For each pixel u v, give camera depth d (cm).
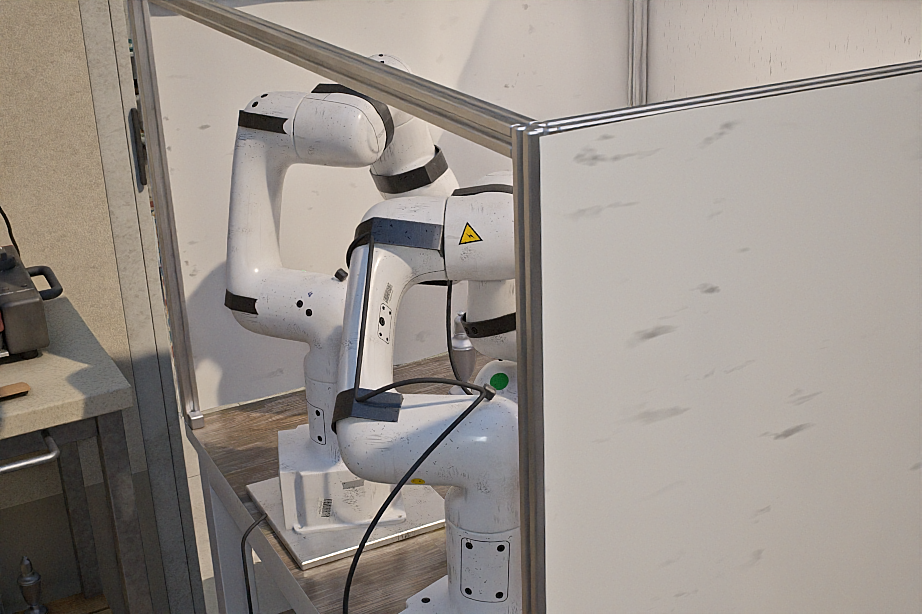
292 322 135.6
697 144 72.6
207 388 172.0
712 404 79.7
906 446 90.7
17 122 205.8
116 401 169.9
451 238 112.6
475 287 125.3
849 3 146.8
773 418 82.6
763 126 74.2
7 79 202.9
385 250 112.7
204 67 157.1
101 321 223.9
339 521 140.4
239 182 136.9
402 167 143.4
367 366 108.0
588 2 180.1
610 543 79.6
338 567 135.3
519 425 76.3
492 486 105.1
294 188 168.0
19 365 177.9
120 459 176.5
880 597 95.5
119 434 175.2
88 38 207.8
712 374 78.8
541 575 78.9
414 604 114.2
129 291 225.5
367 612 127.4
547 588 77.7
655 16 181.4
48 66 205.4
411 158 143.1
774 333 80.1
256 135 135.5
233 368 172.6
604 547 79.5
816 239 79.2
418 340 184.7
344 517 140.3
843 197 79.1
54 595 236.5
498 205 113.4
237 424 168.3
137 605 185.3
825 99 75.8
